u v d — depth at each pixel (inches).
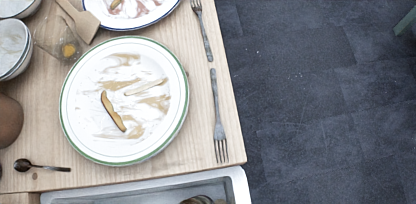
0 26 20.28
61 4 23.50
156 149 17.89
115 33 22.69
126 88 20.07
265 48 63.49
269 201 51.94
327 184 52.89
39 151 19.17
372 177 53.14
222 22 65.96
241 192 20.01
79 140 18.12
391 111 58.19
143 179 19.11
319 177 53.41
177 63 20.04
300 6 67.95
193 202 23.71
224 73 21.36
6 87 21.02
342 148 55.40
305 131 56.73
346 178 53.22
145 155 17.75
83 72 19.98
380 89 60.08
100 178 18.58
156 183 20.22
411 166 53.69
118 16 22.79
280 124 57.27
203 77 21.24
